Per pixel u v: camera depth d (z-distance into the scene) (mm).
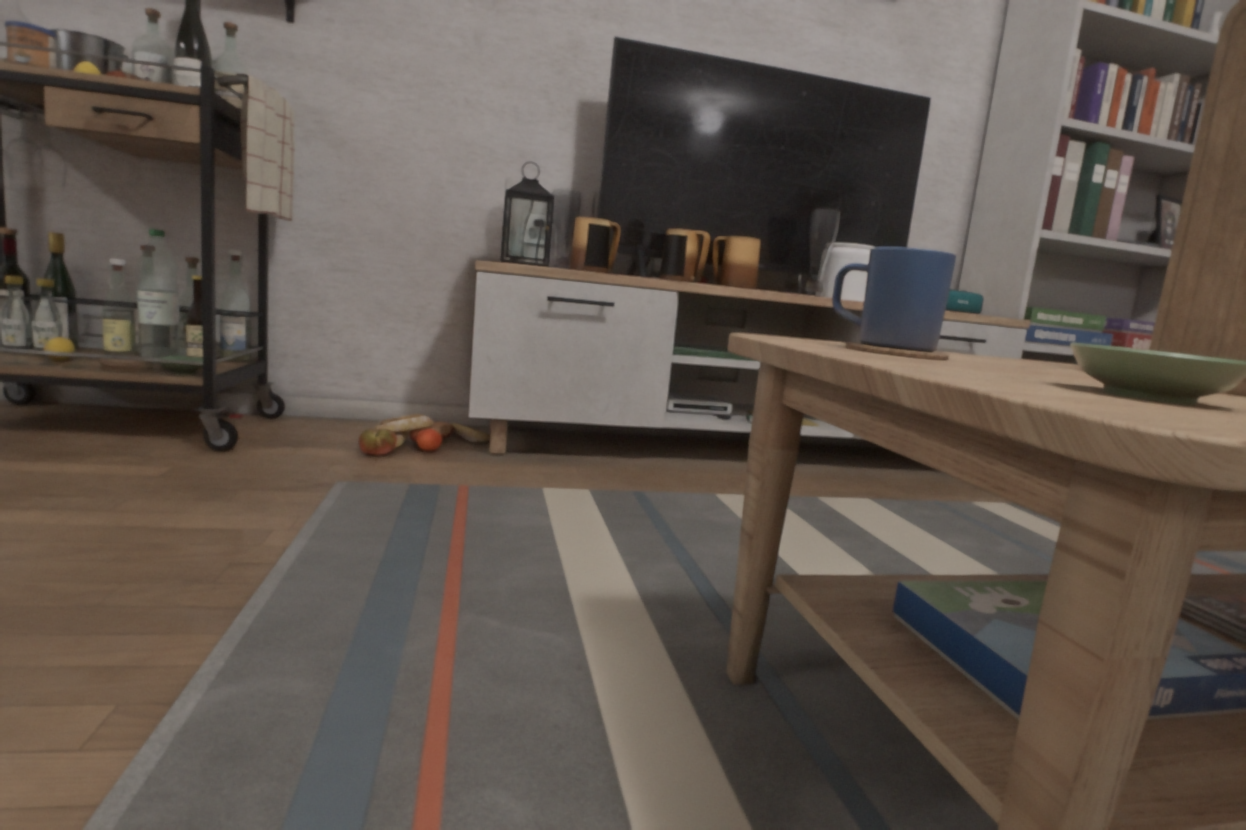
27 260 1754
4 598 827
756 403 767
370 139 1871
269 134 1548
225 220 1836
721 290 1736
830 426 1977
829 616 685
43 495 1171
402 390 2027
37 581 877
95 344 1829
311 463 1526
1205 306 641
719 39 2013
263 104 1470
